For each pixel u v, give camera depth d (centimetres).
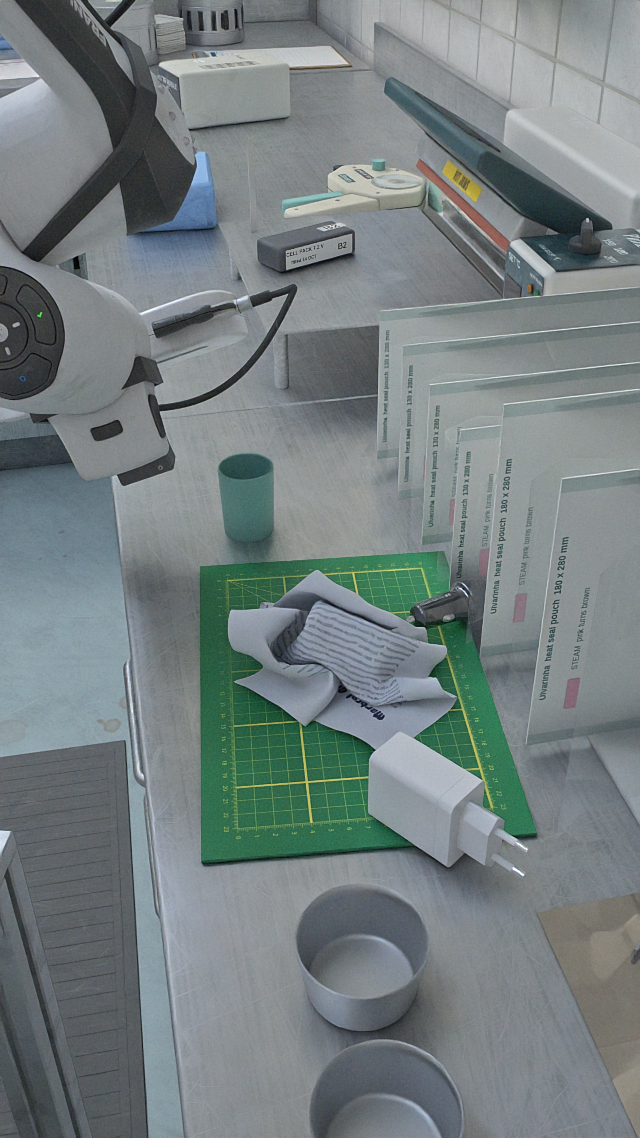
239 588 76.8
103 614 222.3
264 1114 46.3
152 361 74.3
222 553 80.9
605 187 103.6
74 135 59.4
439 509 79.0
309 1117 42.7
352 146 175.5
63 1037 84.6
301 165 166.6
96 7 220.4
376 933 53.2
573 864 57.0
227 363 108.2
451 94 179.9
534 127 118.7
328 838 58.2
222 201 152.0
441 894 55.5
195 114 183.9
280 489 88.3
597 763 63.0
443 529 80.1
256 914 54.6
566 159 111.1
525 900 55.2
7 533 247.3
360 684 66.3
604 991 50.9
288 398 101.7
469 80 173.3
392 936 52.7
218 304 76.8
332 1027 49.6
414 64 197.1
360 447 93.9
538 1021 49.7
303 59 232.2
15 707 199.7
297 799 60.5
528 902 55.1
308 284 108.8
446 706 66.4
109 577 232.9
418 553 80.2
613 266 91.6
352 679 66.1
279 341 100.7
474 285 108.1
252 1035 49.3
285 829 58.8
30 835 174.3
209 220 141.0
